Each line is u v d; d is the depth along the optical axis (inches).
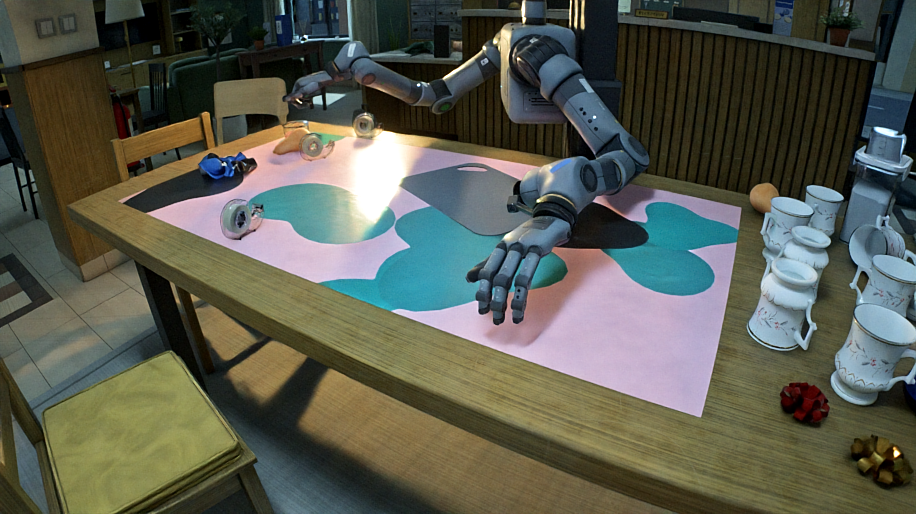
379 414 60.47
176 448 31.63
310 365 68.73
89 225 42.60
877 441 16.60
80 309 80.91
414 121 166.31
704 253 33.25
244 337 74.35
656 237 35.59
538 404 21.60
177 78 168.23
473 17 124.33
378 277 31.56
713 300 28.08
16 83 73.46
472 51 128.70
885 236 28.03
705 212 39.49
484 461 53.73
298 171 50.65
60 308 81.04
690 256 32.93
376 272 32.11
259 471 52.05
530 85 46.53
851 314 25.77
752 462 17.57
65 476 28.24
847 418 18.74
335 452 55.02
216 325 77.05
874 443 16.13
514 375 23.35
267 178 49.15
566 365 23.78
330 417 59.96
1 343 70.51
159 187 48.65
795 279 22.22
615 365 23.58
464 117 138.52
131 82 232.12
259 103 98.75
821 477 16.26
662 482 17.50
